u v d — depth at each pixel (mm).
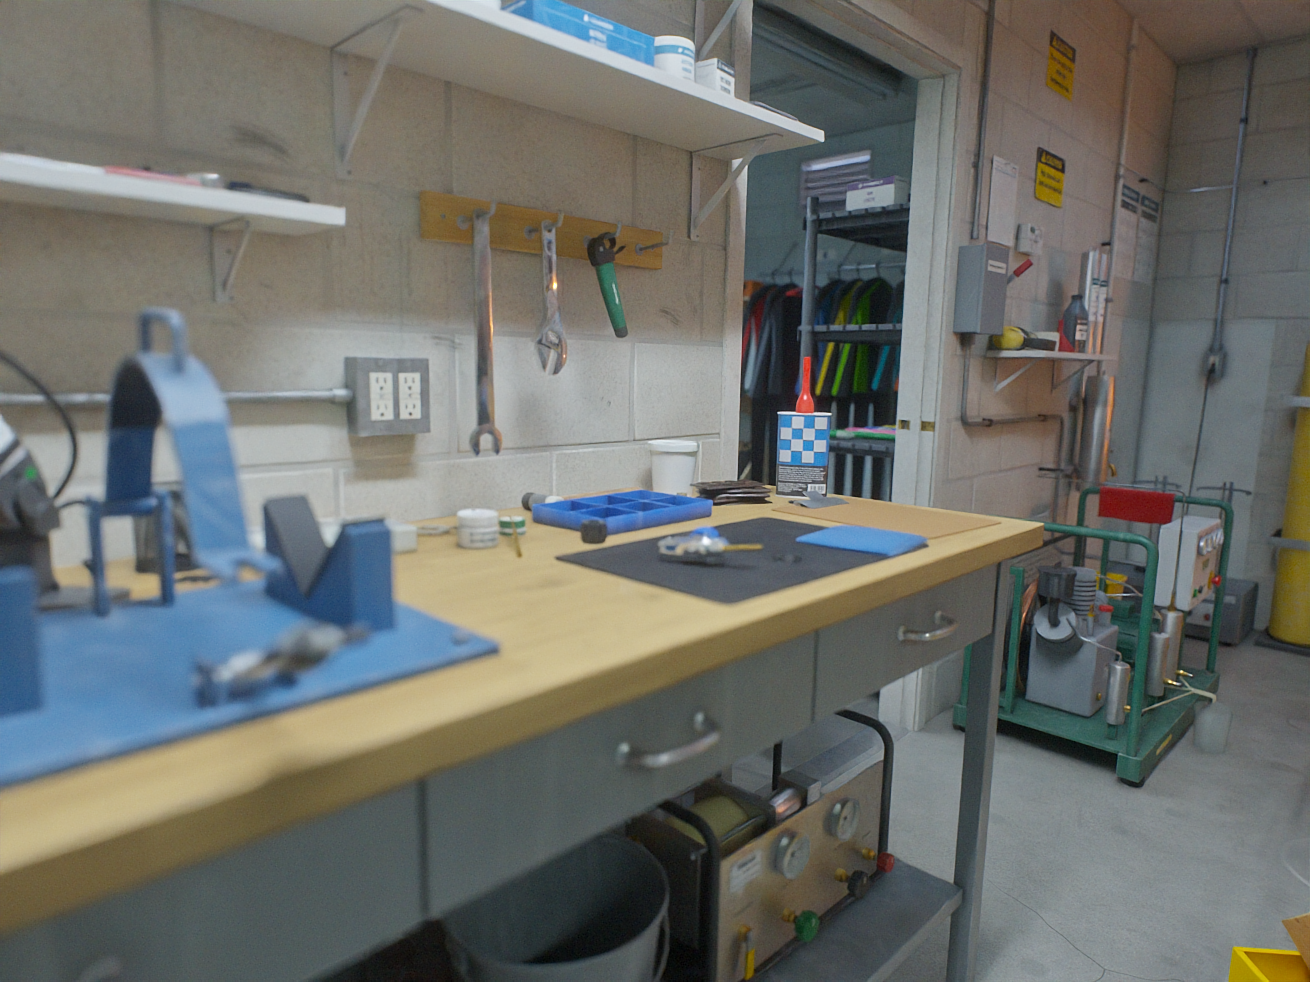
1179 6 3285
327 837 593
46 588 854
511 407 1456
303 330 1187
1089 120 3210
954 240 2521
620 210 1580
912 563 1102
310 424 1210
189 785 498
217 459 623
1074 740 2493
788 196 5480
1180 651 2927
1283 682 3245
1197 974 1656
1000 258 2586
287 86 1132
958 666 2952
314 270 1187
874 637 1130
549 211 1463
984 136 2559
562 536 1237
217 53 1067
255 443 1158
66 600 832
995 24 2568
